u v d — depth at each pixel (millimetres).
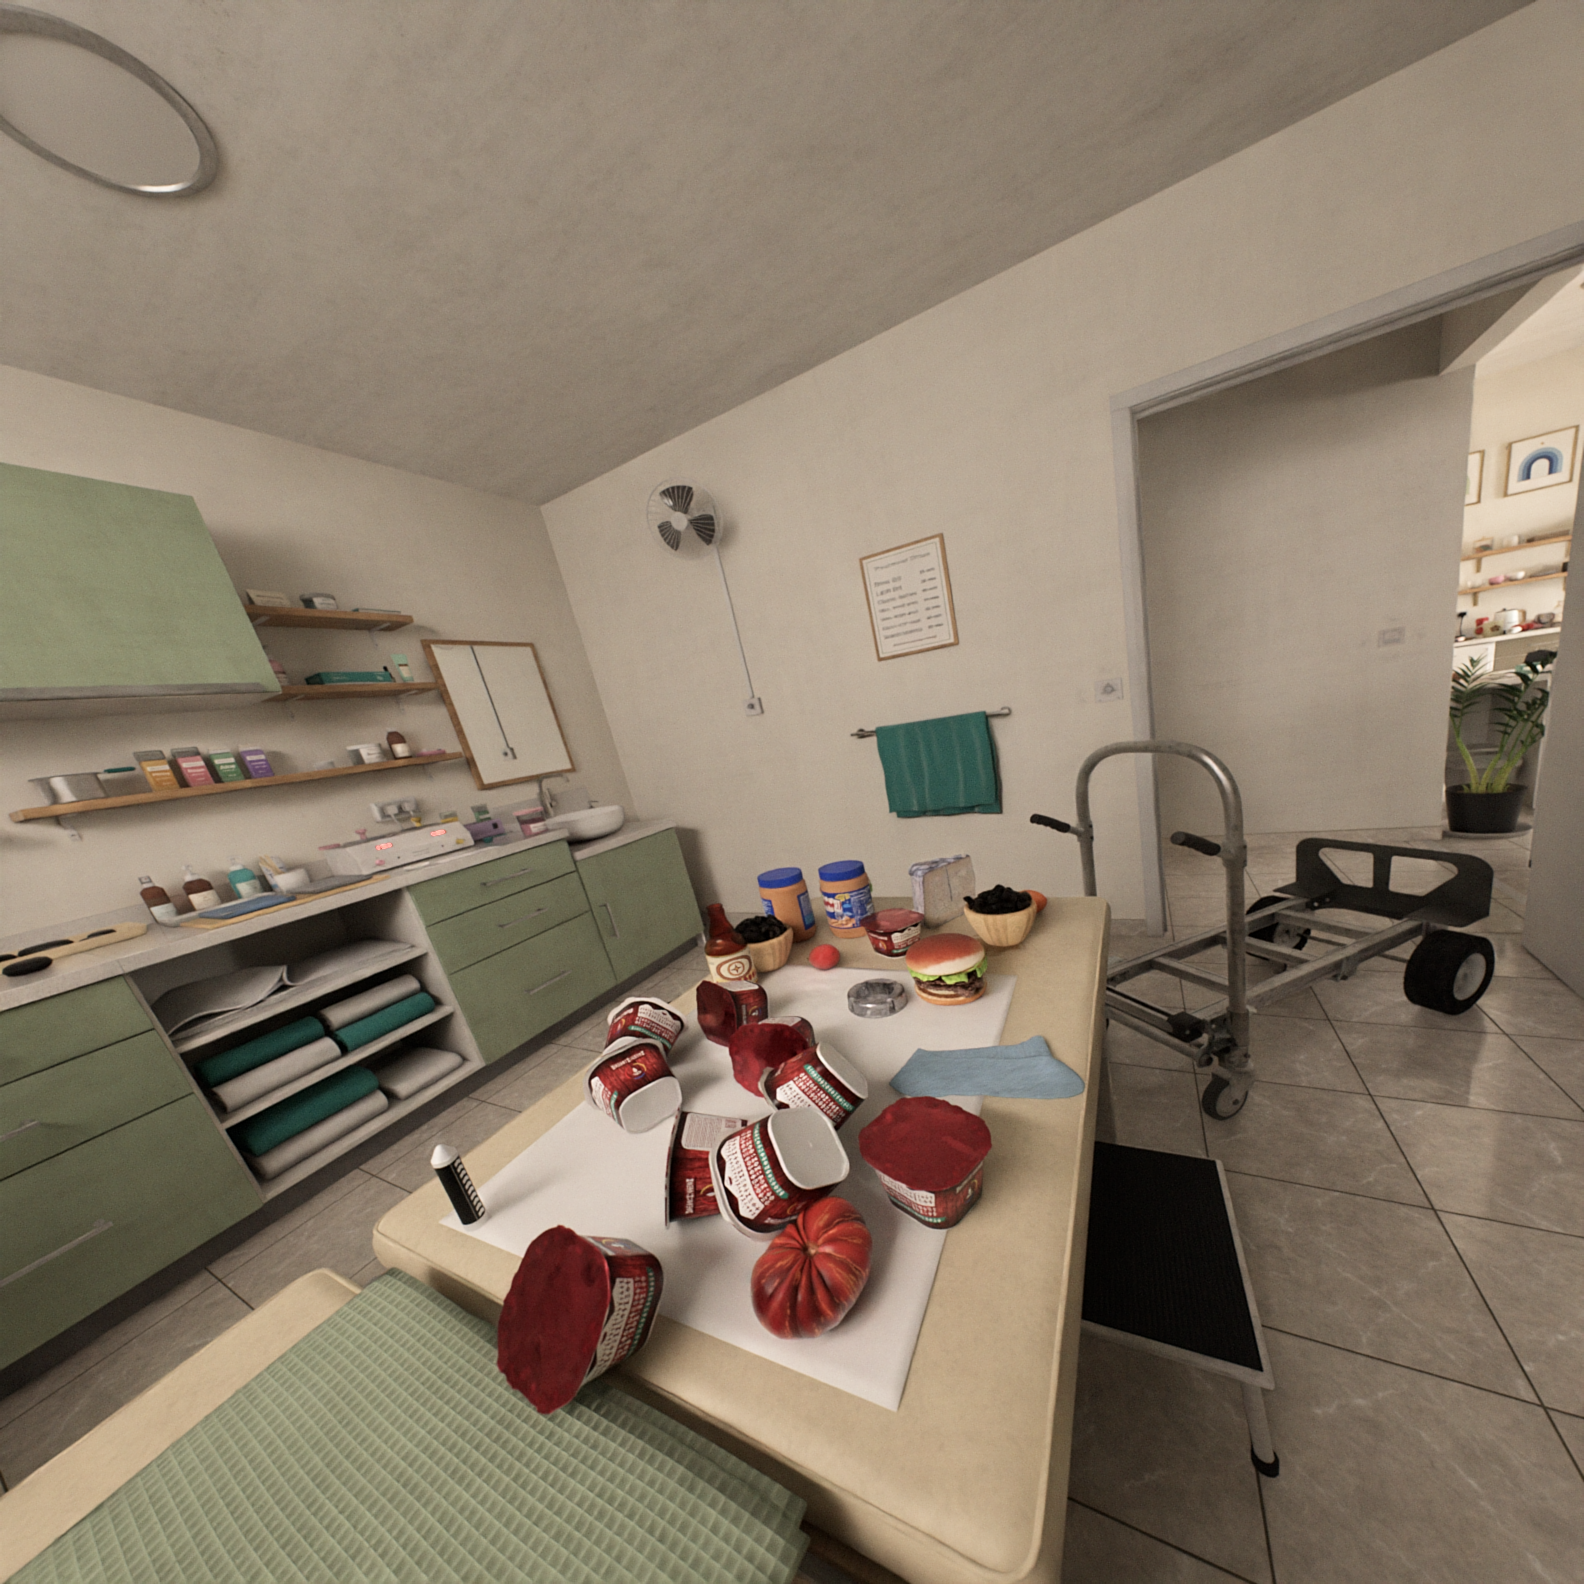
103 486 1432
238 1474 383
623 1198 590
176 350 1559
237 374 1681
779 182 1374
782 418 2233
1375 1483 729
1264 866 2778
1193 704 2988
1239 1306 791
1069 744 2177
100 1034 1249
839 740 2593
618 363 1917
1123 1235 916
